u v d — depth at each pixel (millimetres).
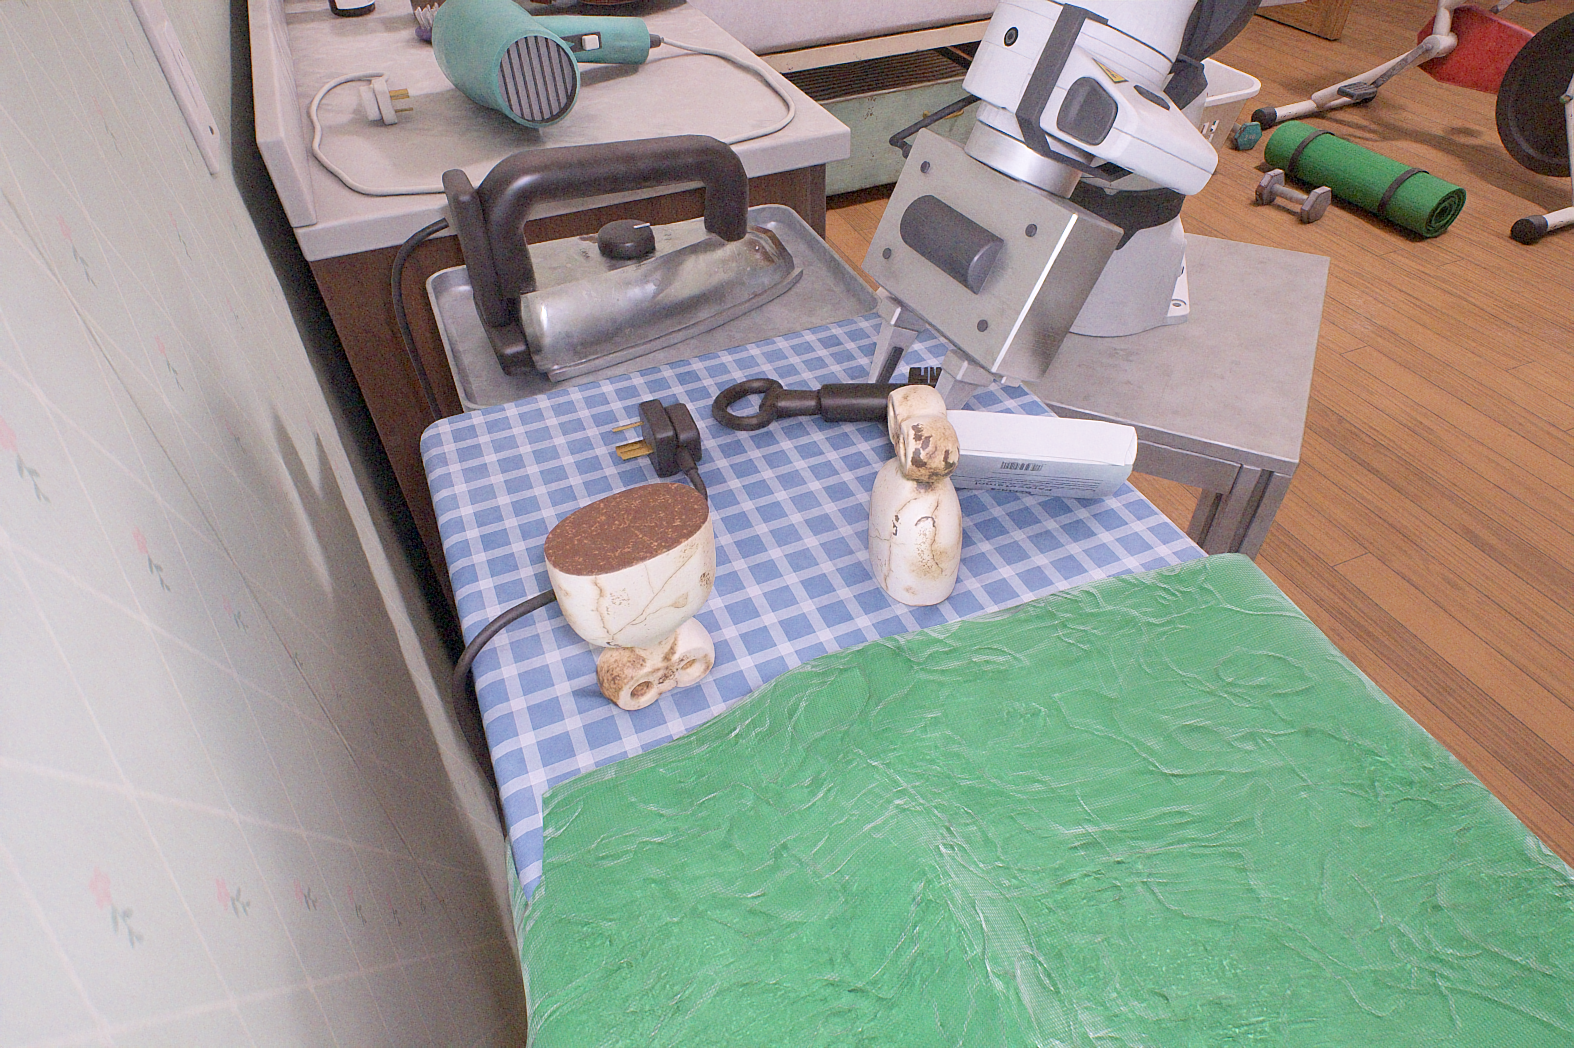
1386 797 373
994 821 368
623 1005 319
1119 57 420
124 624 286
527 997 327
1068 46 410
